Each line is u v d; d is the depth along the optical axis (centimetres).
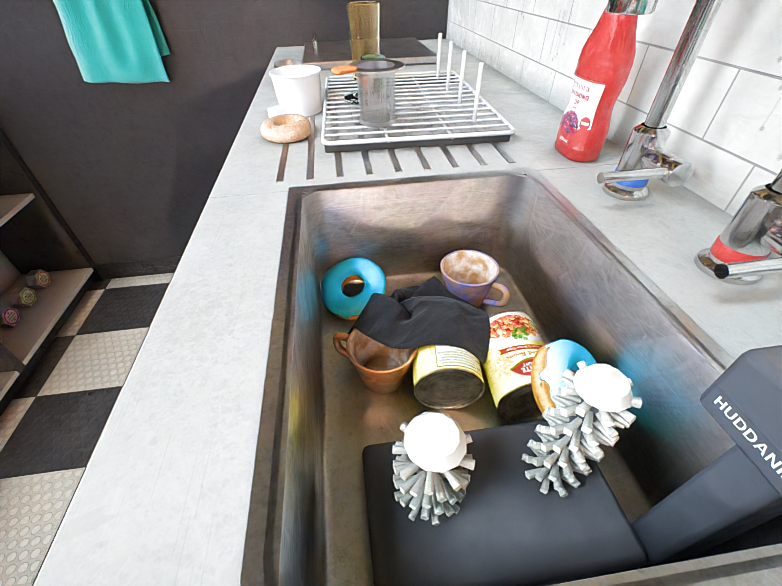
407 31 133.3
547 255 48.0
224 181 52.0
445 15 131.6
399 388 45.0
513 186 51.9
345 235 53.9
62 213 160.2
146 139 145.3
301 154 58.6
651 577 18.0
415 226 54.5
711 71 42.9
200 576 18.6
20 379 138.1
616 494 35.7
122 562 19.1
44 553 98.7
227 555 19.3
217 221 44.0
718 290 33.2
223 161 154.8
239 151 60.1
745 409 20.6
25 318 150.9
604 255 37.5
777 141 37.2
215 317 32.2
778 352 20.0
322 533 33.5
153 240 174.4
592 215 43.1
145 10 117.3
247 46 129.9
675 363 30.2
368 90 61.6
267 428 24.2
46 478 113.1
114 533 20.1
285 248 39.3
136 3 112.9
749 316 30.8
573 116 52.0
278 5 123.6
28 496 109.4
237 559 19.1
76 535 20.1
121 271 182.2
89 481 22.2
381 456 35.5
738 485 21.7
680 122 47.4
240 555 19.2
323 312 54.9
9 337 143.3
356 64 57.4
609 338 37.9
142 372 28.0
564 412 25.1
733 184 41.8
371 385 42.8
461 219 54.8
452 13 126.6
